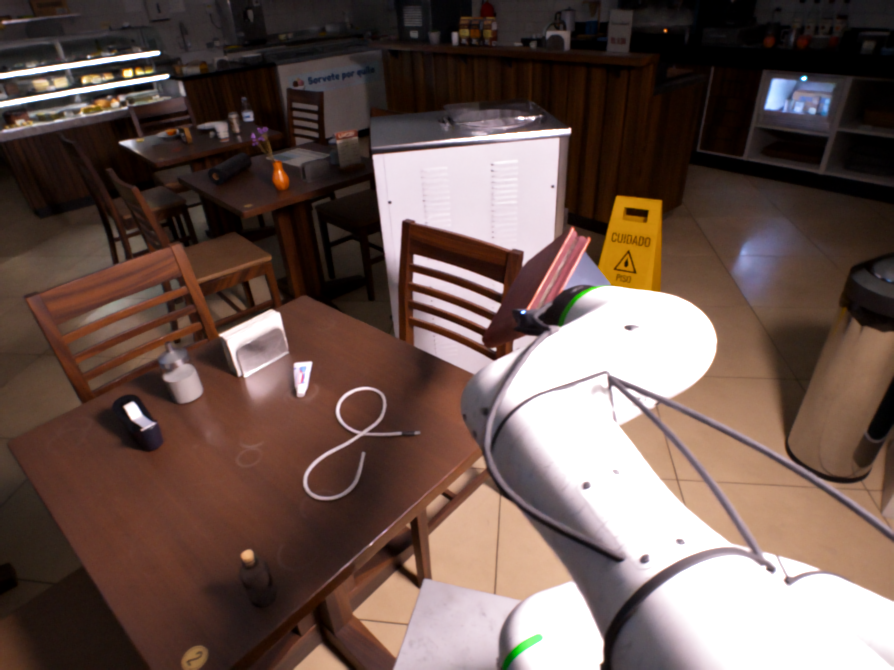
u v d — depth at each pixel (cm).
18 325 314.4
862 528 168.4
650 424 213.2
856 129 372.9
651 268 256.7
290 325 146.3
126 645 106.3
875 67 347.8
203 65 529.5
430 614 78.7
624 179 330.6
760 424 209.0
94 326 149.9
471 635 75.8
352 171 259.9
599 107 324.2
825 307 273.3
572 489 37.0
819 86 418.1
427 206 187.6
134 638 77.4
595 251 343.2
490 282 206.1
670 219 377.1
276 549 88.4
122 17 661.5
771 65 392.2
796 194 401.0
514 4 609.0
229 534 91.4
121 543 91.2
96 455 109.4
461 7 425.8
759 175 434.8
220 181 255.2
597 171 344.4
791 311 272.3
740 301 283.3
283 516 93.8
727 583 27.8
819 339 251.4
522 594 158.9
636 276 261.2
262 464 104.4
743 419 211.9
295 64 548.0
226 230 371.3
